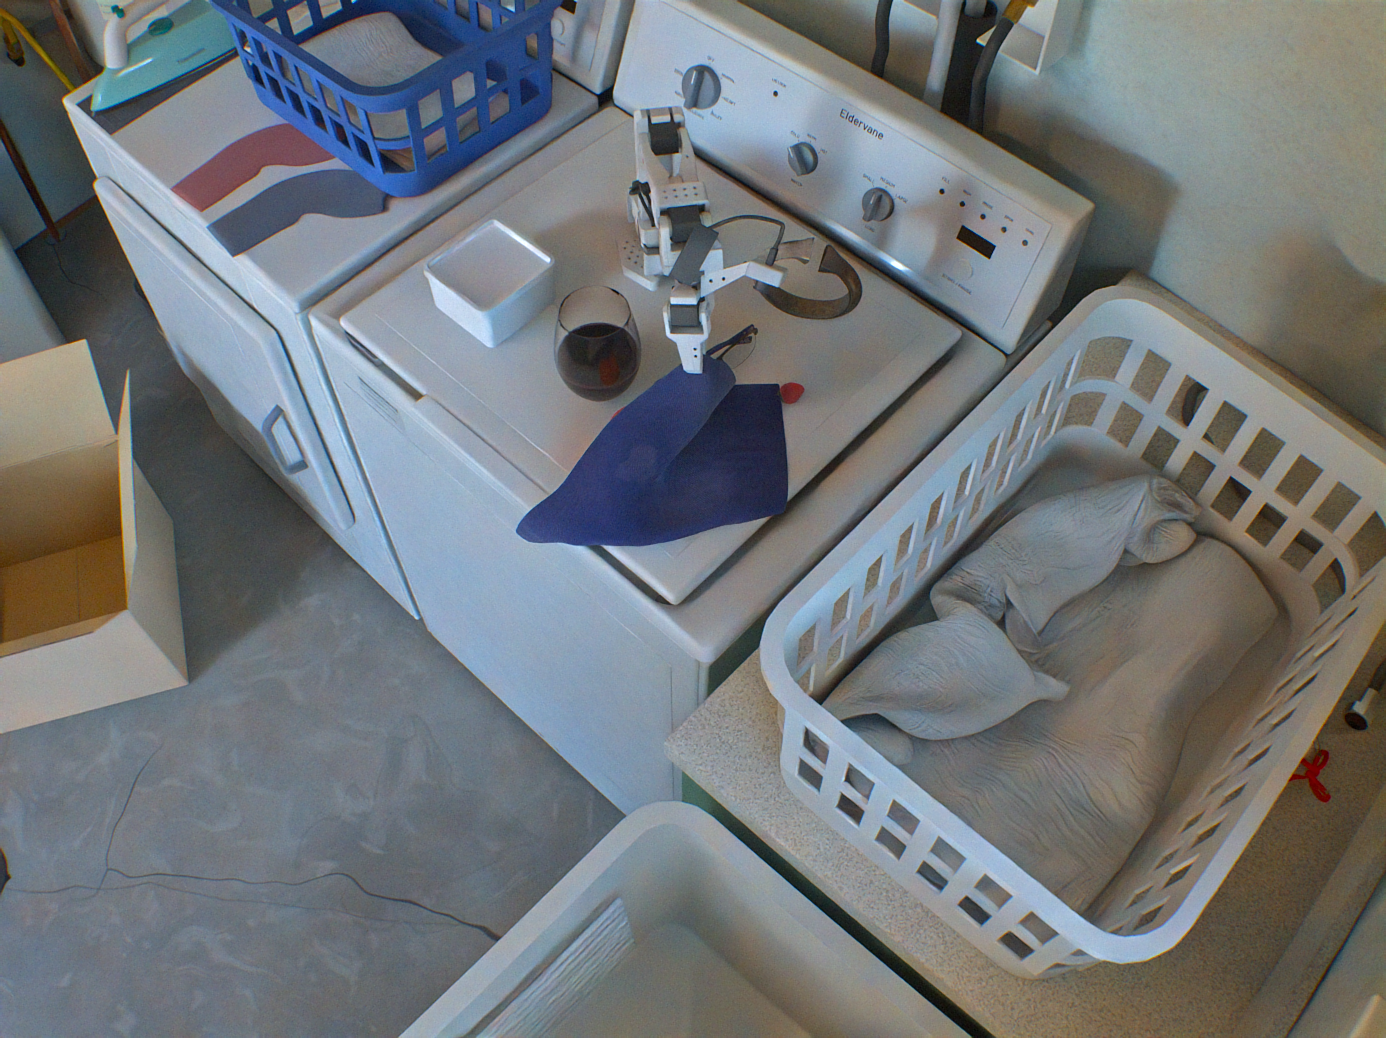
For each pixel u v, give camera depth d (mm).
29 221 2747
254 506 2375
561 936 1158
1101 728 1135
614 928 1232
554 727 1959
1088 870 1089
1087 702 1168
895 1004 1074
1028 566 1202
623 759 1766
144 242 1720
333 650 2214
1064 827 1108
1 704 2014
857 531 997
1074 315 1128
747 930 1254
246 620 2241
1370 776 1159
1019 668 1135
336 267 1490
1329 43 1115
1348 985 886
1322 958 964
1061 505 1236
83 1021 1831
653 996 1377
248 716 2139
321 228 1526
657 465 1252
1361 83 1118
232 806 2048
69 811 2026
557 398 1356
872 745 1089
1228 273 1417
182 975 1886
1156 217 1443
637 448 1245
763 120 1503
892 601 1258
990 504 1252
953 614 1155
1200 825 986
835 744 901
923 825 926
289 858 2004
